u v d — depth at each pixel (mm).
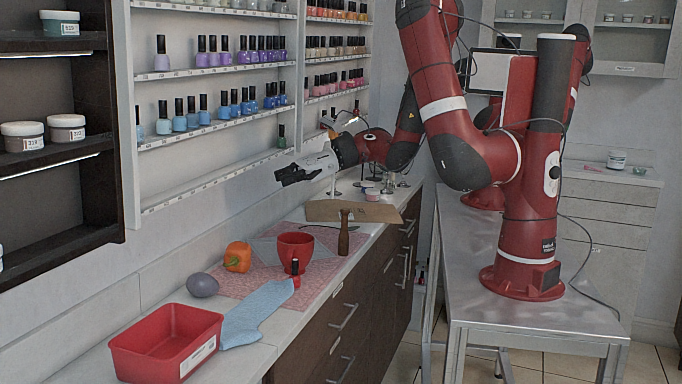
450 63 1304
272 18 1711
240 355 1140
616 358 1231
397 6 1362
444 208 2046
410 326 2917
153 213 1303
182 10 1218
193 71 1251
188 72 1233
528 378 2565
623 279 2597
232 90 1486
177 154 1340
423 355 2451
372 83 2888
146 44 1183
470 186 1288
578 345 1230
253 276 1491
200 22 1358
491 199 2067
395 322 2451
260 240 1739
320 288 1441
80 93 1006
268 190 1876
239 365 1107
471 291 1395
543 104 1296
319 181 2279
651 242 2795
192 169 1408
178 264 1396
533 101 1314
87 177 1047
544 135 1311
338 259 1625
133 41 1145
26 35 906
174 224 1389
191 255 1447
